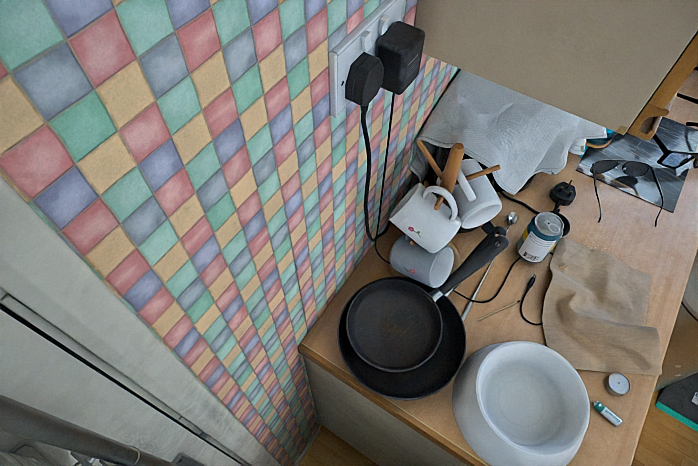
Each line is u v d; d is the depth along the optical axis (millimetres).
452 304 905
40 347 336
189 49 320
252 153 449
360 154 698
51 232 279
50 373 358
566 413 812
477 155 865
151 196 358
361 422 1135
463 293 969
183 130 353
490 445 773
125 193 334
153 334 428
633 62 511
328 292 912
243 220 495
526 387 852
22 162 258
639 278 987
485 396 842
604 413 834
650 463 1622
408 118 813
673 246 1031
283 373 916
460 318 890
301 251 683
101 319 354
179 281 447
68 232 307
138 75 295
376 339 904
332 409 1232
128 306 399
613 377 865
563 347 896
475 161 818
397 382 868
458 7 579
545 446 772
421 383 867
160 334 464
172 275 433
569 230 1024
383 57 544
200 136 373
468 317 941
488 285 979
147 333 416
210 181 413
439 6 592
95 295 336
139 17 276
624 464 801
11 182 258
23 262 271
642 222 1065
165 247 403
